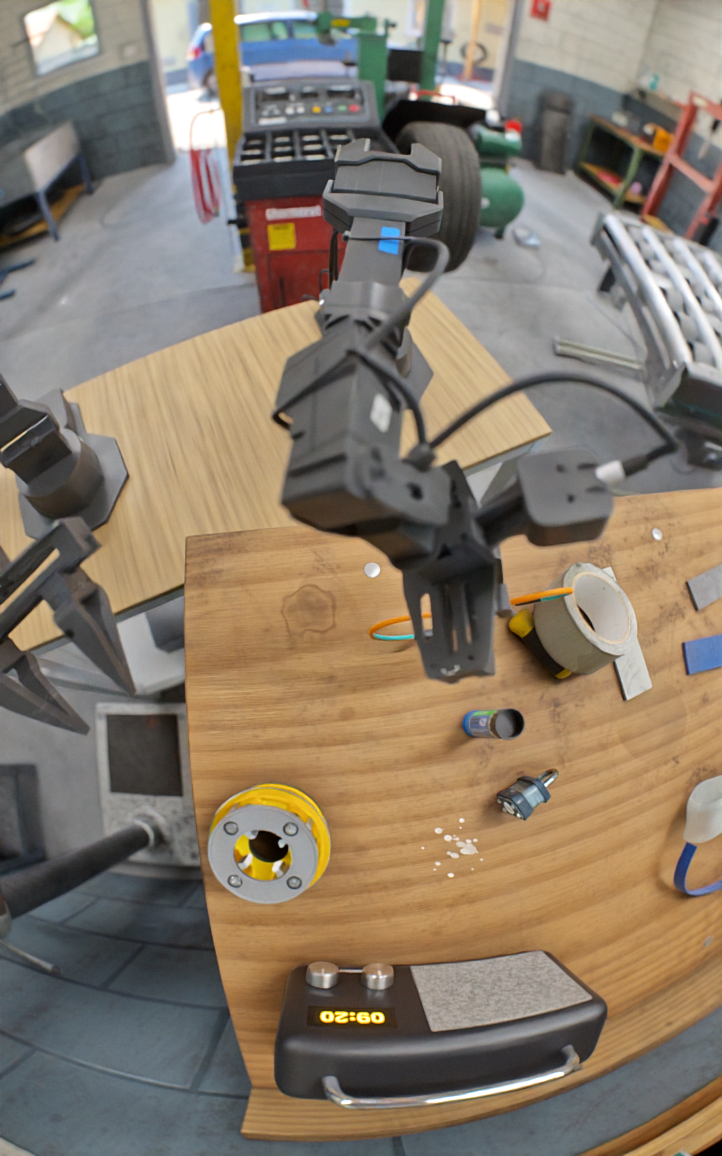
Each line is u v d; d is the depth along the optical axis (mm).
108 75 1988
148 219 2425
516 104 2623
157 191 2659
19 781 1050
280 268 1414
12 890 395
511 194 1877
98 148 2635
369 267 263
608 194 3024
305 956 284
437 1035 156
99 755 1079
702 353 877
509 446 682
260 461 660
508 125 2758
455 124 1264
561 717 388
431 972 246
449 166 1068
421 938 294
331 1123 129
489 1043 142
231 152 1473
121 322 1915
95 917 635
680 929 259
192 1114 127
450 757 375
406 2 4353
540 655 397
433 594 271
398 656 416
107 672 244
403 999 207
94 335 1881
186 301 1968
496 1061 130
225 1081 202
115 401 713
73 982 358
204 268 2099
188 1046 265
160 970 469
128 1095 133
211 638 420
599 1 1321
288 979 248
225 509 625
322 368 226
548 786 358
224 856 264
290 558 457
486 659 228
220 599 437
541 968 224
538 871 320
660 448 185
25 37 1274
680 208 2419
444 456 670
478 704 396
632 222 1206
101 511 611
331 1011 190
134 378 736
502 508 225
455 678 245
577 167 3058
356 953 287
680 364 870
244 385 725
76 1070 146
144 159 2891
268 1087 189
